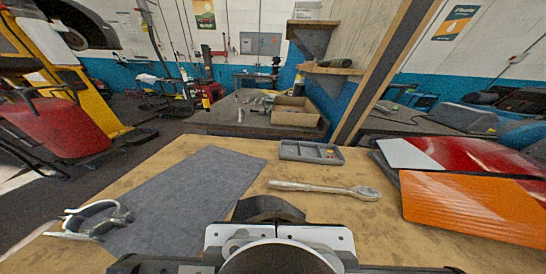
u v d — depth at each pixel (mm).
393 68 391
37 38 1159
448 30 2657
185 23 2993
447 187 290
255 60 3331
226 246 70
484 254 240
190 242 234
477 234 234
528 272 221
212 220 268
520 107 1728
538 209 229
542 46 1863
